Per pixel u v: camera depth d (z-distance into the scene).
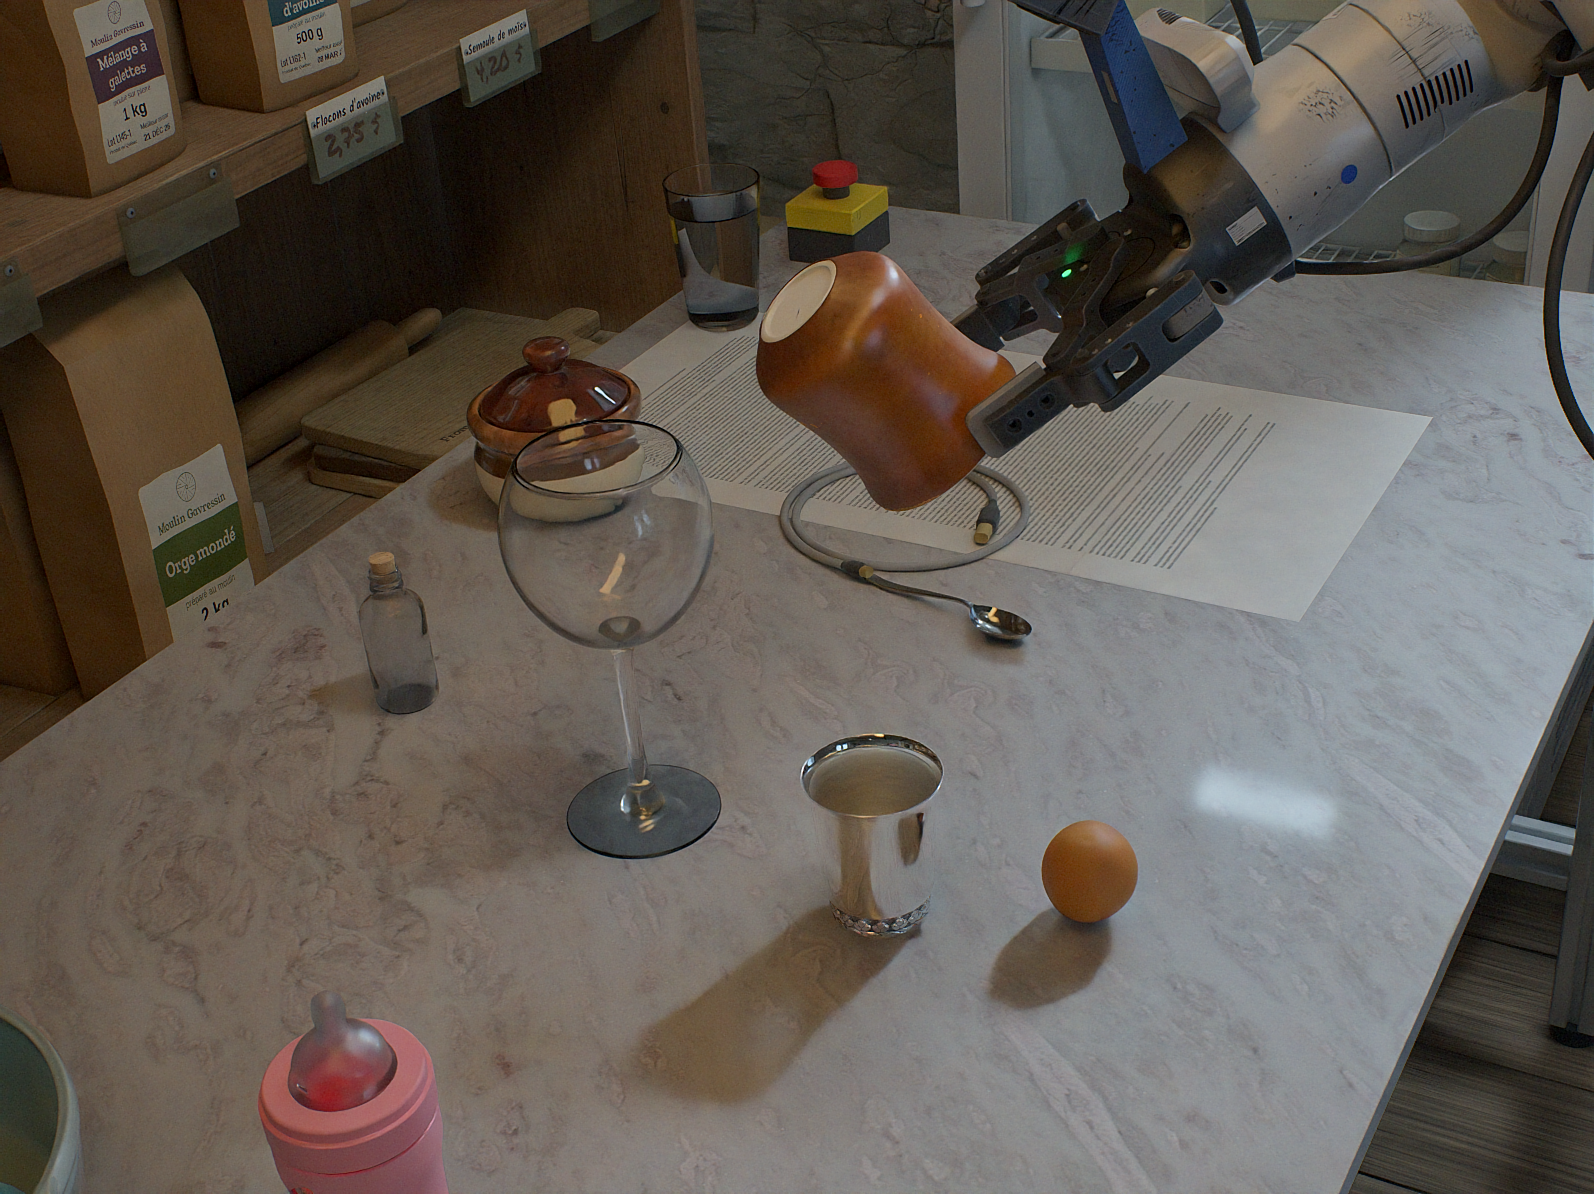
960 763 1.214
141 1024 1.069
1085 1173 0.938
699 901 1.122
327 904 1.142
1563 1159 1.895
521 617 1.391
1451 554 1.376
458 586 1.432
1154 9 0.874
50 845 1.207
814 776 1.079
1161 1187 0.928
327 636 1.387
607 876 1.146
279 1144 0.809
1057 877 1.060
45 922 1.146
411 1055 0.831
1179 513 1.448
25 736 1.597
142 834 1.210
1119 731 1.230
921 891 1.076
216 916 1.140
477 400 1.495
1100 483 1.493
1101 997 1.036
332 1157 0.802
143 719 1.316
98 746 1.293
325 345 2.093
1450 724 1.213
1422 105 0.845
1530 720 1.210
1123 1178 0.934
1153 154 0.854
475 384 1.960
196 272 1.920
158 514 1.528
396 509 1.536
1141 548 1.410
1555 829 1.947
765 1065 1.011
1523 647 1.276
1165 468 1.506
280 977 1.093
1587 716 2.477
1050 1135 0.959
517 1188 0.954
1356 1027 1.005
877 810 1.111
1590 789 1.872
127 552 1.515
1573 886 1.928
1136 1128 0.959
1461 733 1.204
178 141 1.476
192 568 1.567
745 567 1.427
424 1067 0.826
